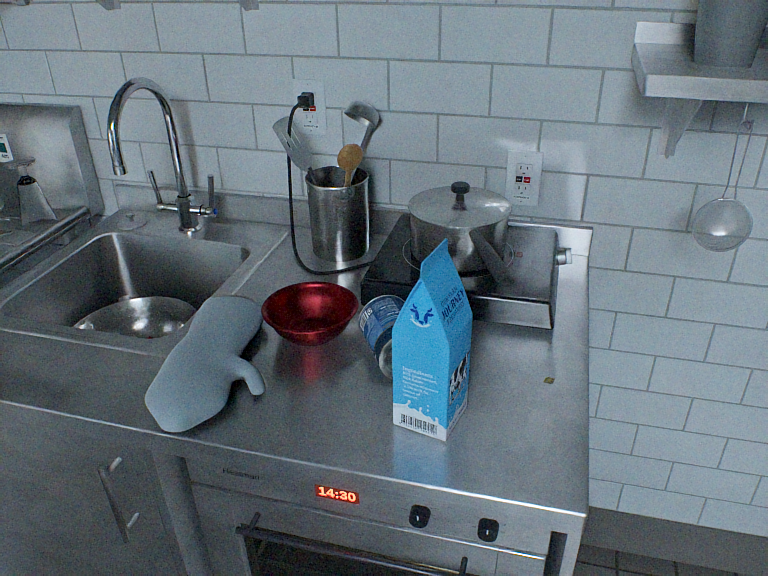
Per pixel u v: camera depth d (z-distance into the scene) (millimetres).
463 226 1084
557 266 1221
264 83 1340
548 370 1001
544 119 1229
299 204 1441
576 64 1163
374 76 1272
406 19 1201
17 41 1441
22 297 1246
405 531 967
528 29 1155
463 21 1177
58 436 998
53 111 1475
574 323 1112
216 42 1321
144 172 1534
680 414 1482
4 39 1448
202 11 1295
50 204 1592
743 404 1427
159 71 1388
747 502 1560
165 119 1325
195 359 952
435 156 1323
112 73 1420
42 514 1136
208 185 1386
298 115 1351
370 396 955
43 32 1413
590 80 1171
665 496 1617
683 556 1699
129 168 1538
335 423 906
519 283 1105
